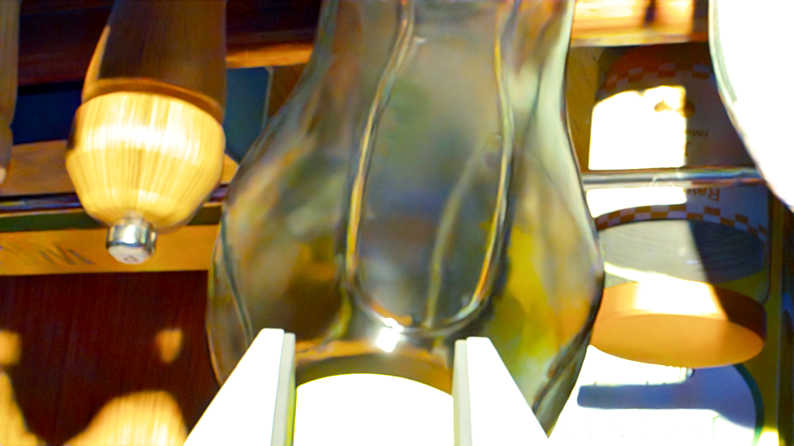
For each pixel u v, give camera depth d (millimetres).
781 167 476
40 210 644
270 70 710
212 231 753
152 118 529
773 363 761
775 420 753
